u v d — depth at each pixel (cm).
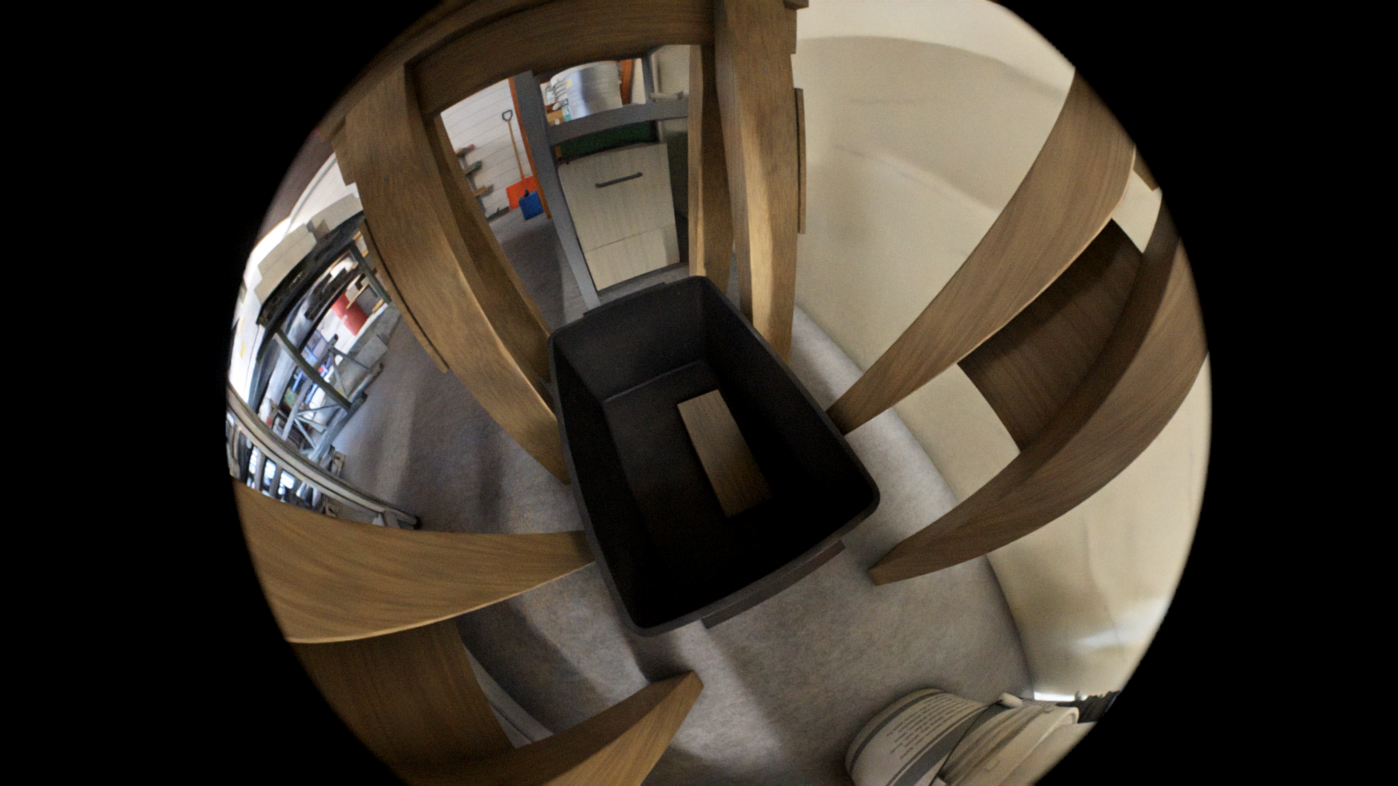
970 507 20.1
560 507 47.1
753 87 17.0
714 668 32.1
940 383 41.7
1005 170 12.2
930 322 16.3
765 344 37.9
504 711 14.3
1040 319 11.1
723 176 37.0
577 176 48.1
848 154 33.4
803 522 45.2
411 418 58.6
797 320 72.2
